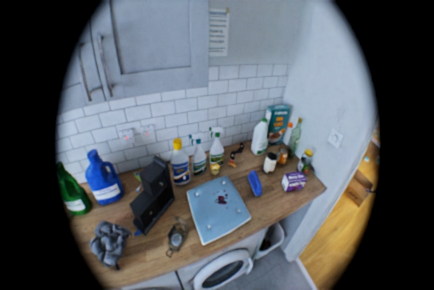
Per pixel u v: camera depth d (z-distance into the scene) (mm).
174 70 526
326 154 946
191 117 1000
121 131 846
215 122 1095
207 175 1011
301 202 880
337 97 817
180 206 836
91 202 776
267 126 1122
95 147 830
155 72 504
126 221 745
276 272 1370
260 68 1031
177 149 814
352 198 1962
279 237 1423
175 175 896
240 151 1147
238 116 1153
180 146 816
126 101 793
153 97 845
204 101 984
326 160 951
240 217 769
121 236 599
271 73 1086
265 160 1045
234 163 1107
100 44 366
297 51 1034
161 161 746
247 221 789
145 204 698
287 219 1386
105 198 778
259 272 1375
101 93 460
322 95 911
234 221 753
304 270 1363
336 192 891
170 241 686
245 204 864
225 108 1073
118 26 401
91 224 703
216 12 764
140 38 443
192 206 811
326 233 1640
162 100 875
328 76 848
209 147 1185
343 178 834
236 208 803
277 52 1028
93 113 744
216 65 909
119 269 573
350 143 767
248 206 855
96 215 745
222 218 755
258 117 1242
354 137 738
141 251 648
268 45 976
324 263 1394
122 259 611
